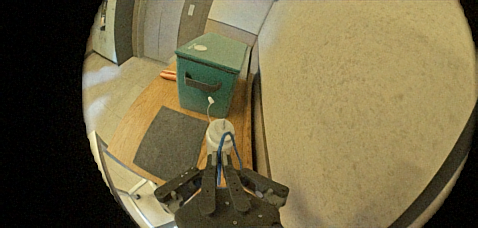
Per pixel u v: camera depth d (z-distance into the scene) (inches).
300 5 12.95
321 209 3.18
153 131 7.56
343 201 2.66
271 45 20.35
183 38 47.17
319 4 8.57
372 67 3.66
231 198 2.35
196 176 2.80
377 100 3.22
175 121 10.64
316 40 7.81
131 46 30.86
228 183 2.83
